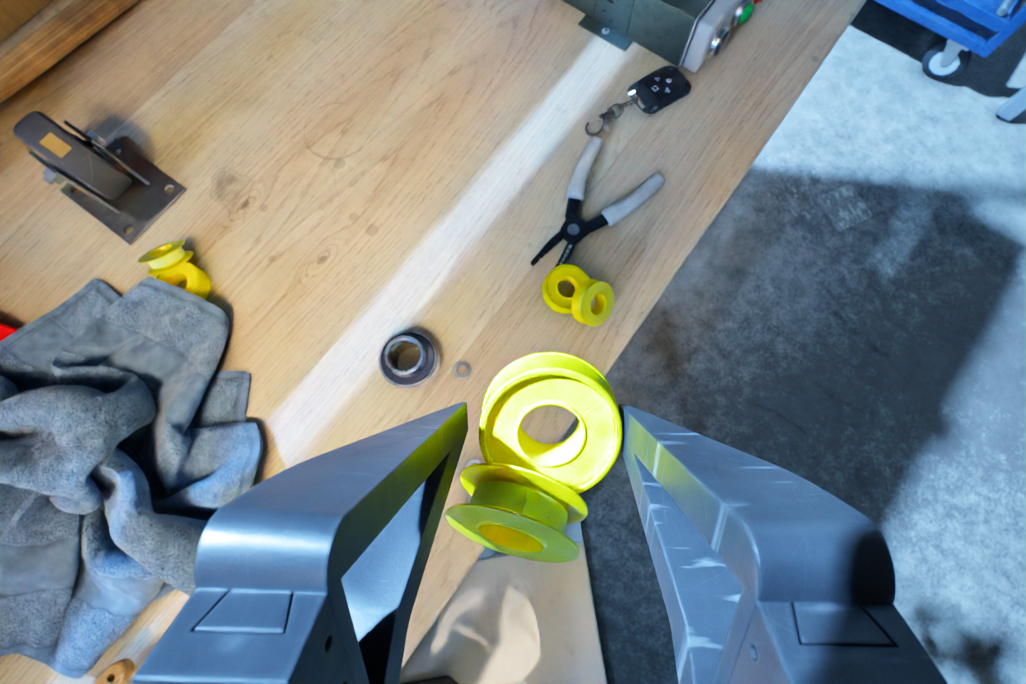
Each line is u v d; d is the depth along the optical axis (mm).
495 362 425
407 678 534
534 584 558
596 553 1230
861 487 1274
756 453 1293
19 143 474
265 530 70
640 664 1171
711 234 1445
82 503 351
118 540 336
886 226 1456
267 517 71
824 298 1399
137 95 488
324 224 455
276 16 513
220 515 71
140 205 455
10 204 458
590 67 500
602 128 476
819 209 1468
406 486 97
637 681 1162
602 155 475
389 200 462
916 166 1506
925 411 1323
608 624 1191
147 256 420
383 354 411
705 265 1421
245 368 422
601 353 427
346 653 76
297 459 404
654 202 463
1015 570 1228
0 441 357
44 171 400
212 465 396
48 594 360
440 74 497
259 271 444
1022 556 1236
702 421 1312
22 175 466
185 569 338
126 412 361
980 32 1414
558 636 545
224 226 454
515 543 144
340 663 74
